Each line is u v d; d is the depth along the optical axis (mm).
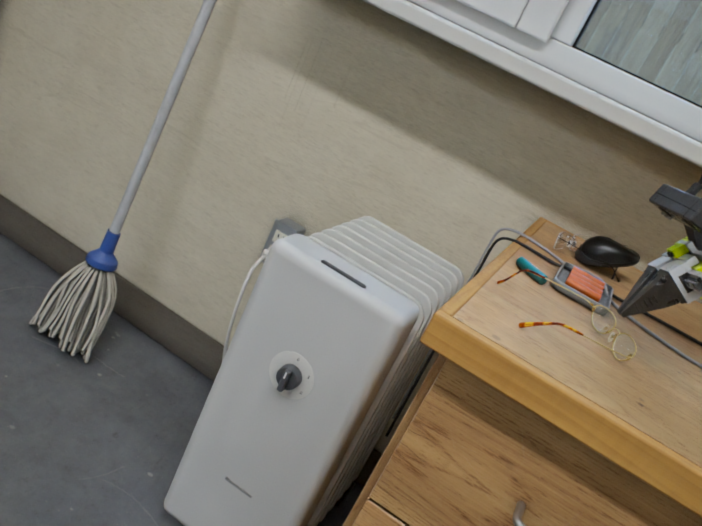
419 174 1368
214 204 1573
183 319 1671
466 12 1271
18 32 1693
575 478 661
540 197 1286
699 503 601
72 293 1507
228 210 1562
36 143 1745
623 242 1245
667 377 784
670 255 761
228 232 1574
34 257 1819
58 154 1724
